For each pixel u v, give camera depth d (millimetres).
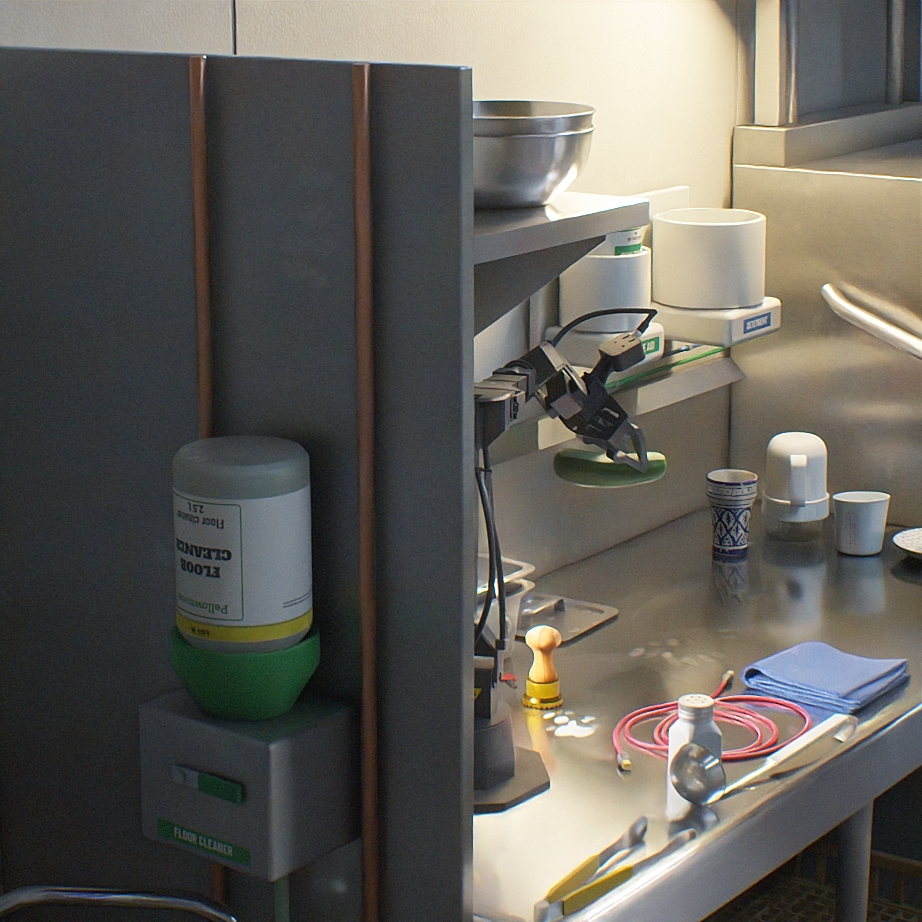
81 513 2350
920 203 3400
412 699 2086
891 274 3450
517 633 3028
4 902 2187
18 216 2347
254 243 2134
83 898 2177
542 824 2409
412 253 2010
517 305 3016
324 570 2135
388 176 2016
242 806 2055
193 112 2131
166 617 2288
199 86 2125
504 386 2572
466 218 1975
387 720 2110
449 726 2061
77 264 2299
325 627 2145
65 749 2423
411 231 2007
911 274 3427
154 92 2192
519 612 3131
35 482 2390
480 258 2646
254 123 2112
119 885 2399
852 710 2709
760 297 3363
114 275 2265
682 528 3529
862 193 3463
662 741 2639
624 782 2519
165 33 2612
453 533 2025
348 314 2070
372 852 2123
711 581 3253
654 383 3480
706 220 3466
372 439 2054
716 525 3378
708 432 3629
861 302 3491
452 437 2010
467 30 3061
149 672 2317
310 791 2075
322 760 2084
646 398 3440
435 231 1990
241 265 2149
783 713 2718
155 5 2595
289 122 2083
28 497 2402
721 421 3658
